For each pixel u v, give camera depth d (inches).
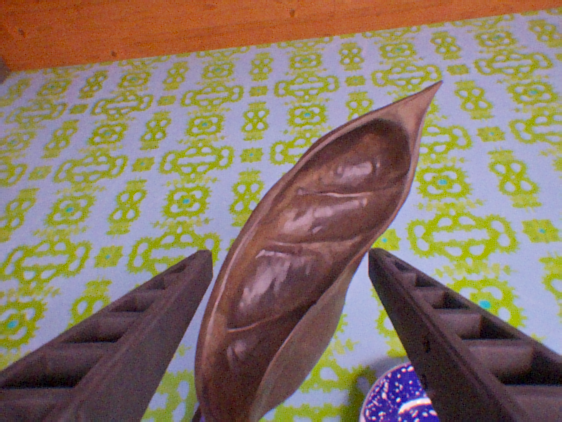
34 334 12.39
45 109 21.26
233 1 21.19
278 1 21.15
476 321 3.40
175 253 13.76
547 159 14.38
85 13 21.84
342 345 10.91
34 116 20.93
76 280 13.55
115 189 16.35
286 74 20.50
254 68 21.31
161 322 3.57
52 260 14.27
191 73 21.83
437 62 19.40
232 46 23.11
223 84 20.65
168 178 16.38
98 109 20.59
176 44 23.09
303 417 9.87
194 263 5.09
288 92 19.39
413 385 9.45
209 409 4.91
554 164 14.19
